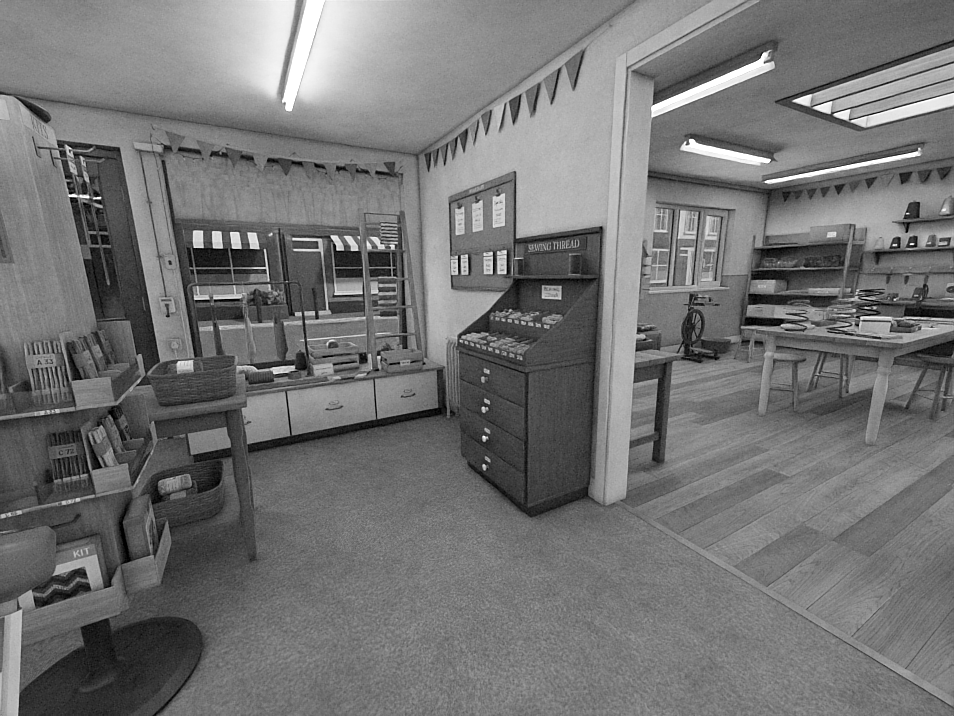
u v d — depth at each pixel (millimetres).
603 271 1998
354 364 3441
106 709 1169
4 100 900
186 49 2003
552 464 2070
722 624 1440
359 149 3499
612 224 1902
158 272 2970
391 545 1878
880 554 1787
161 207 2918
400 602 1553
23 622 1005
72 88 2411
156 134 2843
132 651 1335
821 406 3686
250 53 2039
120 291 2992
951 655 1331
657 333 5303
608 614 1485
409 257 3551
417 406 3454
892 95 3170
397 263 3970
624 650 1345
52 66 2168
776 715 1153
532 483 2023
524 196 2467
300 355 3412
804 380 4543
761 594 1571
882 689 1224
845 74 2790
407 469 2608
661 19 1610
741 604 1525
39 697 1212
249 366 3225
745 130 3829
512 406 2014
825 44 2411
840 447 2843
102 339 1166
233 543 1919
